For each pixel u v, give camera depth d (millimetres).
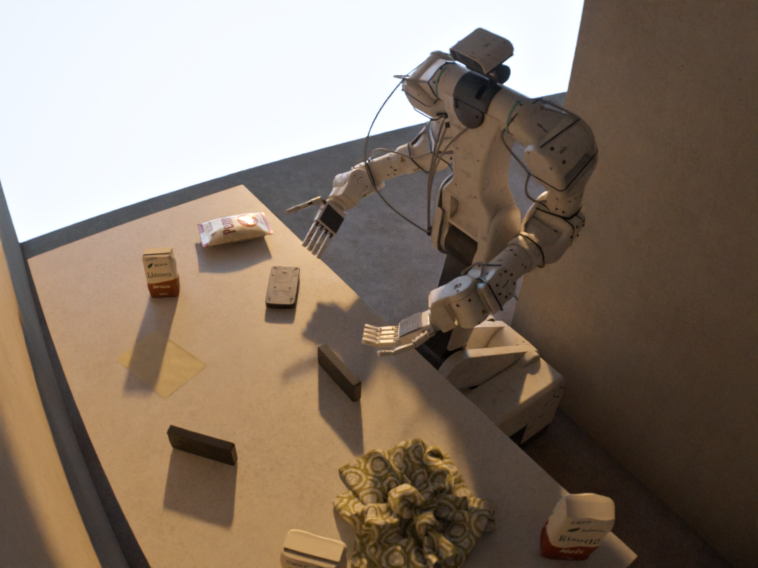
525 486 1256
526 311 2373
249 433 1334
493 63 1235
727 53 1316
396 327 1429
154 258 1593
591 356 2141
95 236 1896
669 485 1970
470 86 1340
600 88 1719
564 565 1099
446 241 1675
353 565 1090
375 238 3258
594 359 2132
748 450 1628
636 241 1807
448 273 1720
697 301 1671
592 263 1998
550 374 2025
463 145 1442
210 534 1123
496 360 1960
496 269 1332
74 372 1428
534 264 1425
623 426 2100
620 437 2130
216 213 2031
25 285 2459
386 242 3235
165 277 1631
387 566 1078
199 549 1092
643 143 1660
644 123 1631
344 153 4018
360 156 3995
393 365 1528
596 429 2232
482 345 2185
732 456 1690
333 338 1593
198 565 1064
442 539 1100
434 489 1190
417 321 1377
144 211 3365
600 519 1007
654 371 1900
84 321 1577
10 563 477
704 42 1362
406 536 1148
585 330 2127
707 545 1850
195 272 1776
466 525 1135
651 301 1828
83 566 889
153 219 1987
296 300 1703
